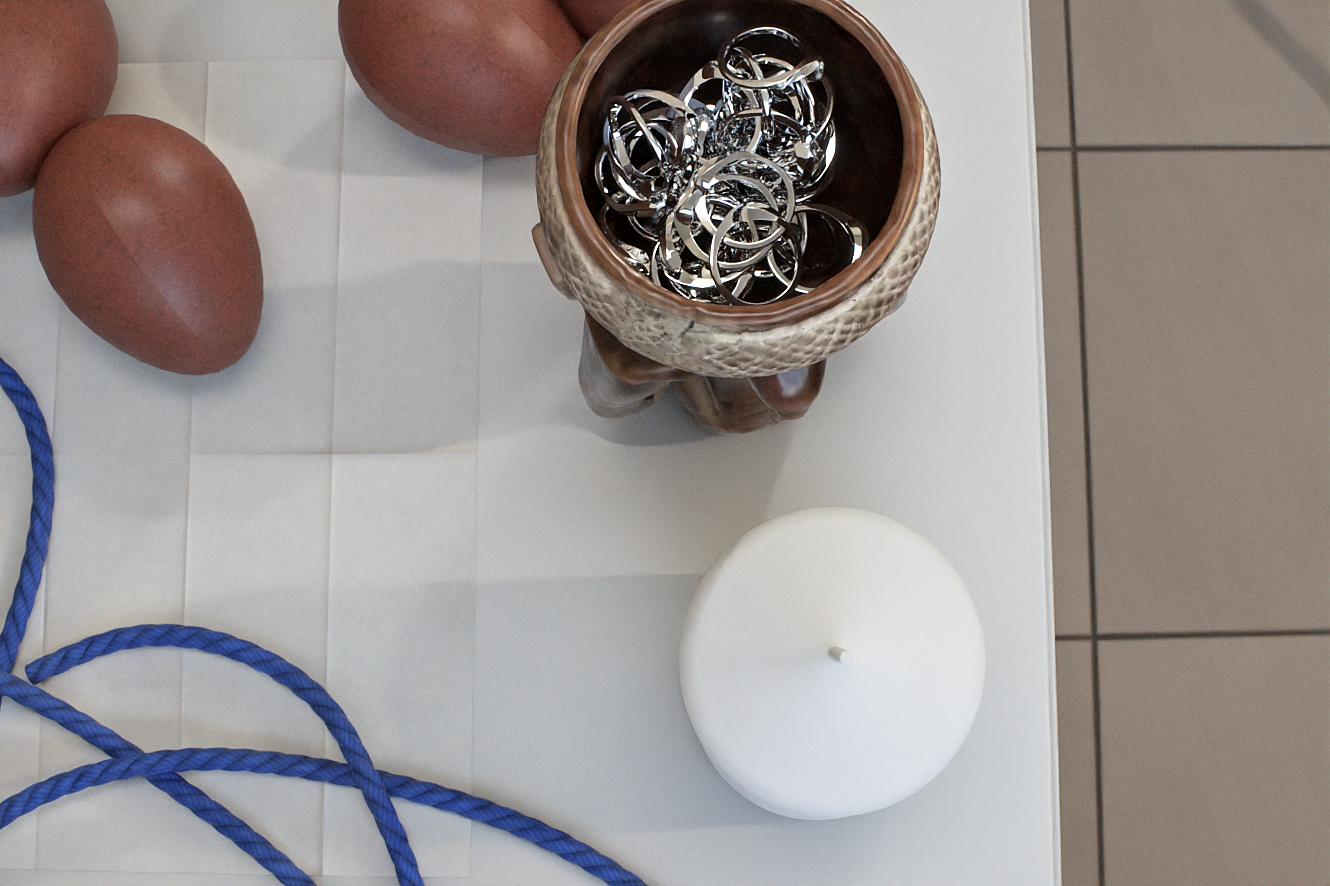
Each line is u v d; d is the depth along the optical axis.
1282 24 1.526
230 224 0.607
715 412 0.610
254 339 0.644
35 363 0.645
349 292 0.645
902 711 0.491
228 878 0.619
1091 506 1.475
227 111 0.656
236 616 0.631
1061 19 1.531
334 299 0.645
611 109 0.465
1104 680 1.455
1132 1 1.531
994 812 0.616
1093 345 1.492
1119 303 1.497
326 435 0.639
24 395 0.637
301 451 0.638
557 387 0.639
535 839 0.612
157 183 0.594
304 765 0.616
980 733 0.620
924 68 0.652
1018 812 0.616
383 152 0.652
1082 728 1.451
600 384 0.556
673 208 0.468
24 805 0.612
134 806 0.623
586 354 0.559
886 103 0.466
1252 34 1.525
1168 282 1.498
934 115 0.650
